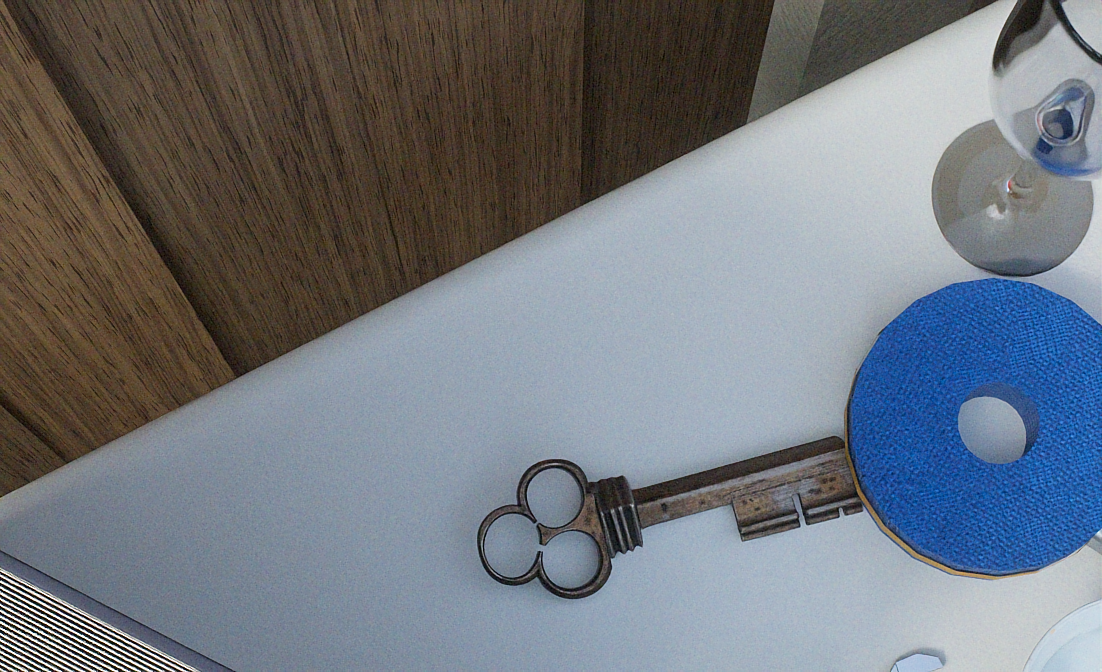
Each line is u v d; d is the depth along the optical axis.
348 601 0.842
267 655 0.838
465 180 1.109
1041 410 0.832
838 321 0.864
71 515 0.849
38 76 0.764
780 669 0.838
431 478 0.852
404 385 0.859
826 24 1.040
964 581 0.844
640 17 1.017
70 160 0.845
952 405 0.832
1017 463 0.828
